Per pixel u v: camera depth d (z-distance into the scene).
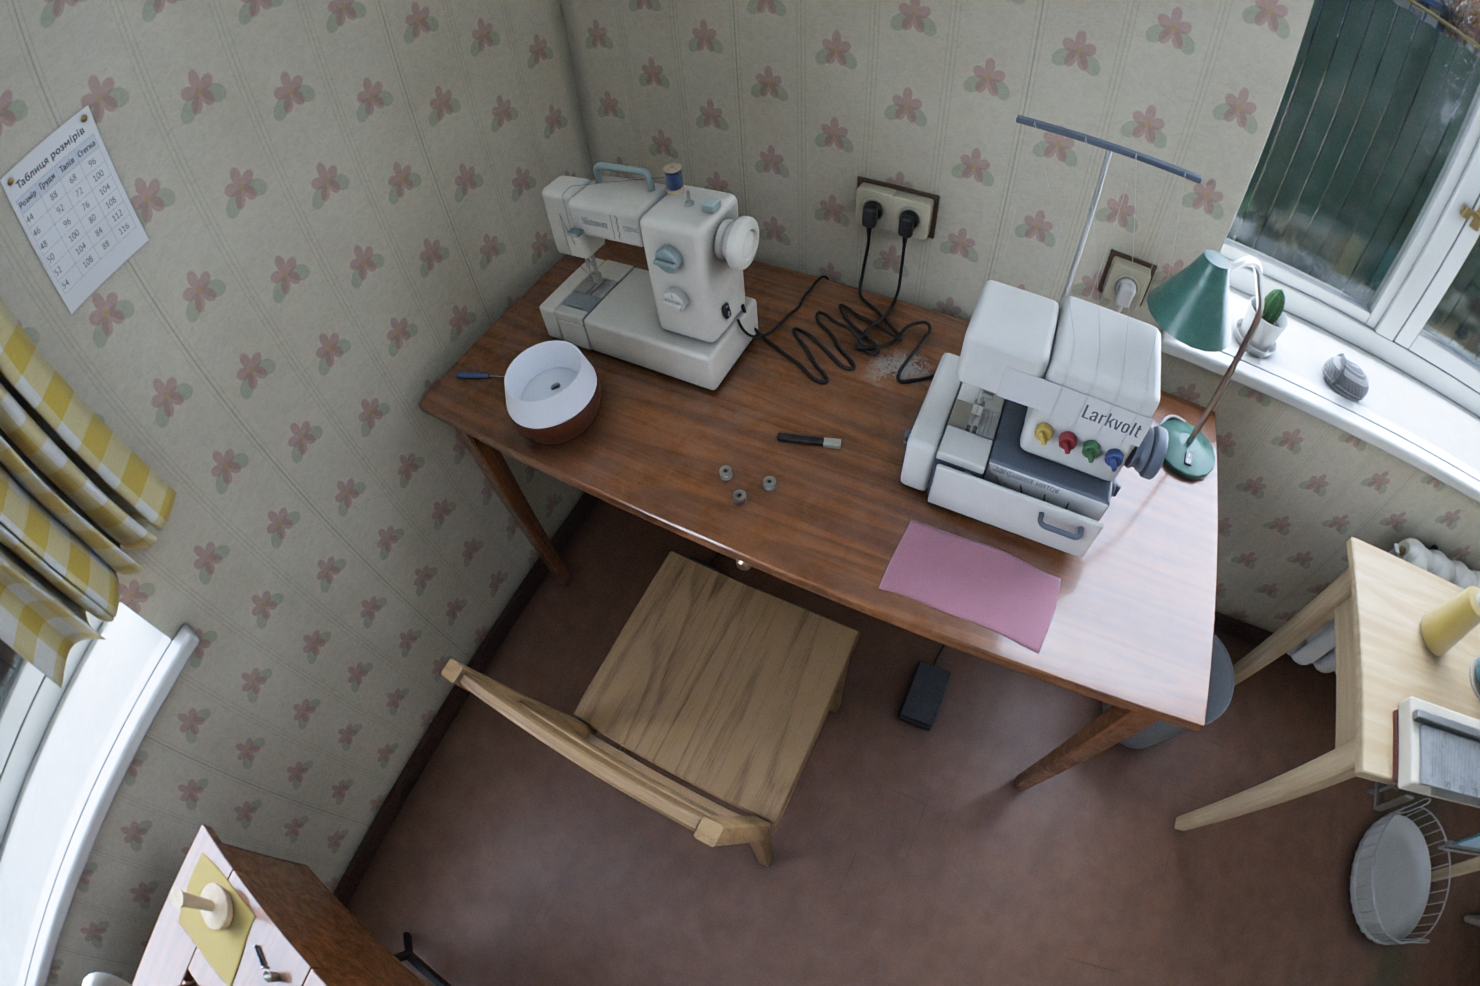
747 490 0.930
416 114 0.834
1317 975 0.895
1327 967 0.900
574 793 1.312
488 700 0.626
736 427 1.004
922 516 0.902
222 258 0.600
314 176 0.702
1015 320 0.740
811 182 1.141
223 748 0.735
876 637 1.569
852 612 1.612
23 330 0.292
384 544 1.081
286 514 0.833
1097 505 0.791
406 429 1.067
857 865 1.228
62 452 0.364
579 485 0.947
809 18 0.889
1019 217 1.010
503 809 1.272
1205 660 0.748
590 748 0.738
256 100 0.554
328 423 0.882
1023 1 0.734
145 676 0.580
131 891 0.483
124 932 0.440
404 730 1.239
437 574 1.258
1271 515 1.187
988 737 1.401
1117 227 0.934
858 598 0.825
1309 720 1.336
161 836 0.576
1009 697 1.461
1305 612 1.021
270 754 0.847
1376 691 0.708
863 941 1.121
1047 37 0.759
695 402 1.037
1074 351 0.709
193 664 0.670
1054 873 1.189
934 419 0.868
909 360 1.094
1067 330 0.732
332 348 0.848
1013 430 0.856
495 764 1.339
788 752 0.977
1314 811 1.176
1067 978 1.032
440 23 0.789
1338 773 0.722
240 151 0.565
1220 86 0.681
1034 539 0.854
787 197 1.190
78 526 0.396
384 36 0.704
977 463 0.821
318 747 0.974
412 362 1.033
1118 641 0.775
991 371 0.749
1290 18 0.550
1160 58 0.700
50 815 0.384
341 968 0.521
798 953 1.106
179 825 0.620
